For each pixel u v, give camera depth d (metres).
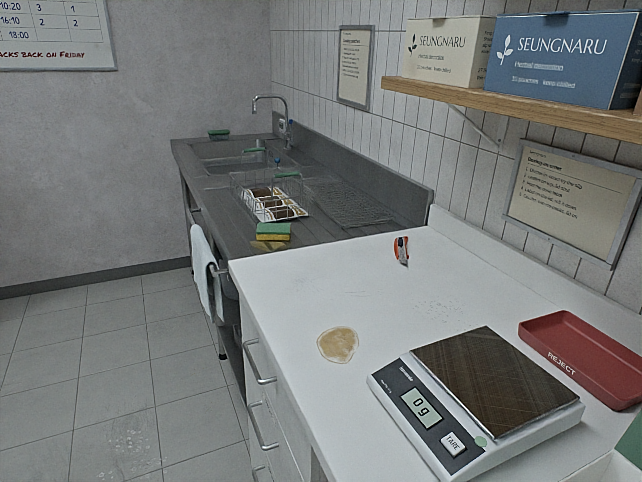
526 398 0.599
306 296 0.929
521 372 0.645
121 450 1.554
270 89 2.527
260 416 1.099
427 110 1.243
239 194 1.459
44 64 2.033
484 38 0.744
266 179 1.736
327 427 0.620
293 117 2.264
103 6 2.034
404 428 0.595
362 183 1.630
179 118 2.387
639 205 0.753
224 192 1.605
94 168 2.315
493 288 0.979
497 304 0.920
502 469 0.566
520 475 0.559
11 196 2.210
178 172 2.508
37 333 2.138
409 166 1.369
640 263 0.766
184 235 2.684
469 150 1.113
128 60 2.173
